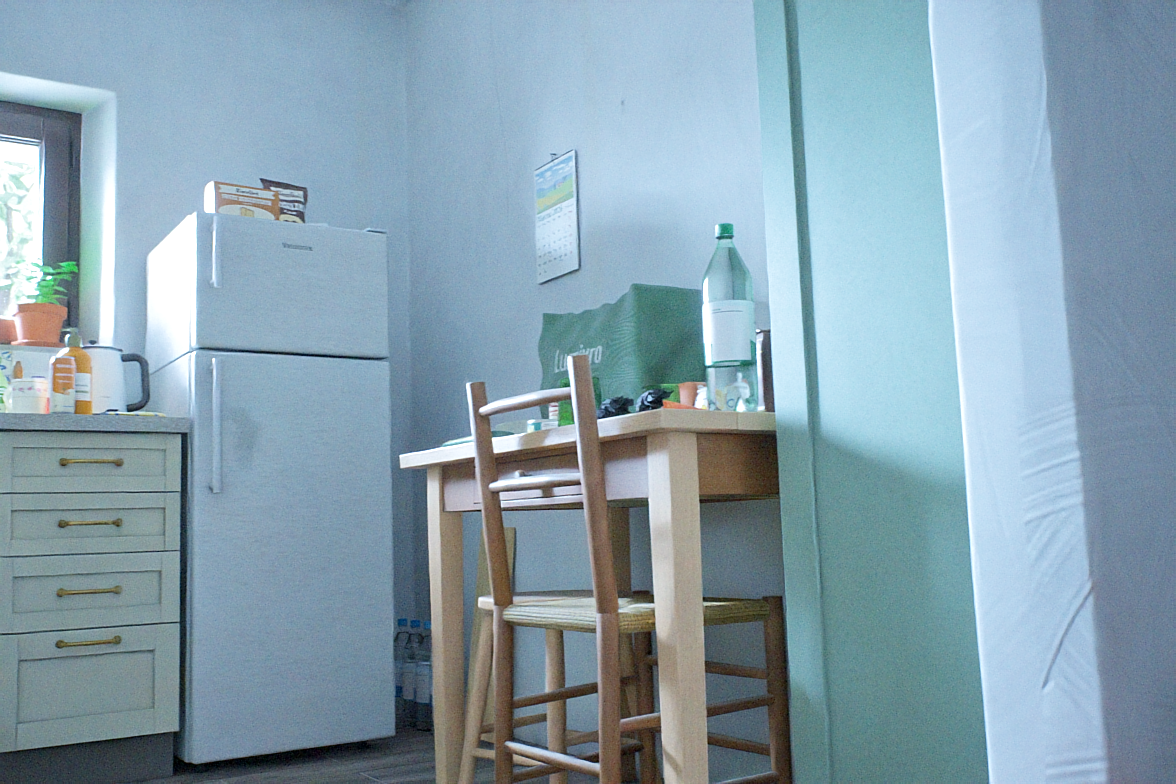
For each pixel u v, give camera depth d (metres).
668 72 2.716
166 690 2.785
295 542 2.976
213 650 2.829
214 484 2.823
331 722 2.973
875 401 1.596
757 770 2.365
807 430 1.696
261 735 2.869
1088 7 1.157
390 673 3.079
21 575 2.638
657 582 1.766
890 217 1.585
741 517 2.436
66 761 2.703
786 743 1.920
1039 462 1.116
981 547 1.172
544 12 3.207
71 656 2.684
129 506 2.788
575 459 1.988
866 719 1.589
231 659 2.850
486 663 2.331
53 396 2.732
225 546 2.875
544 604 2.045
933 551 1.502
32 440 2.685
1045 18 1.131
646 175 2.778
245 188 3.155
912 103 1.559
